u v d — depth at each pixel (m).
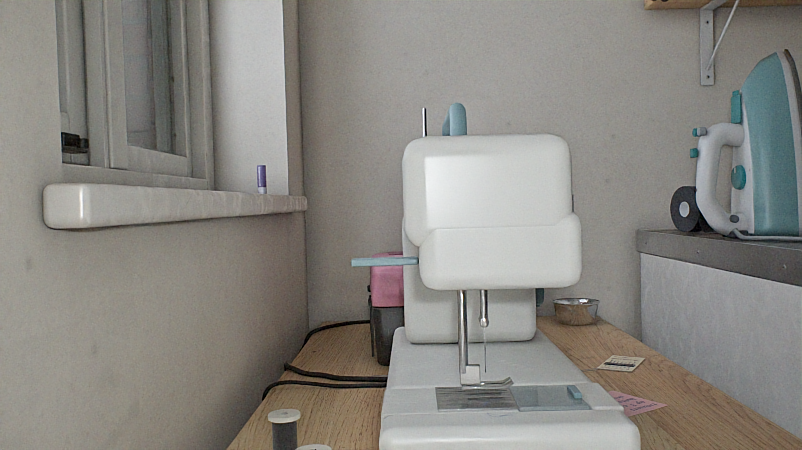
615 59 1.370
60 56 0.744
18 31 0.382
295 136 1.295
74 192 0.396
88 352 0.453
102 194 0.416
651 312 1.308
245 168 1.205
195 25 1.151
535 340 0.726
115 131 0.803
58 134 0.422
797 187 1.021
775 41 1.366
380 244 1.387
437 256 0.465
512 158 0.463
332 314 1.393
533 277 0.466
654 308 1.291
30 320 0.386
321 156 1.383
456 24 1.371
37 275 0.394
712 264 1.032
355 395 0.839
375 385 0.870
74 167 0.703
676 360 1.189
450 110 0.572
